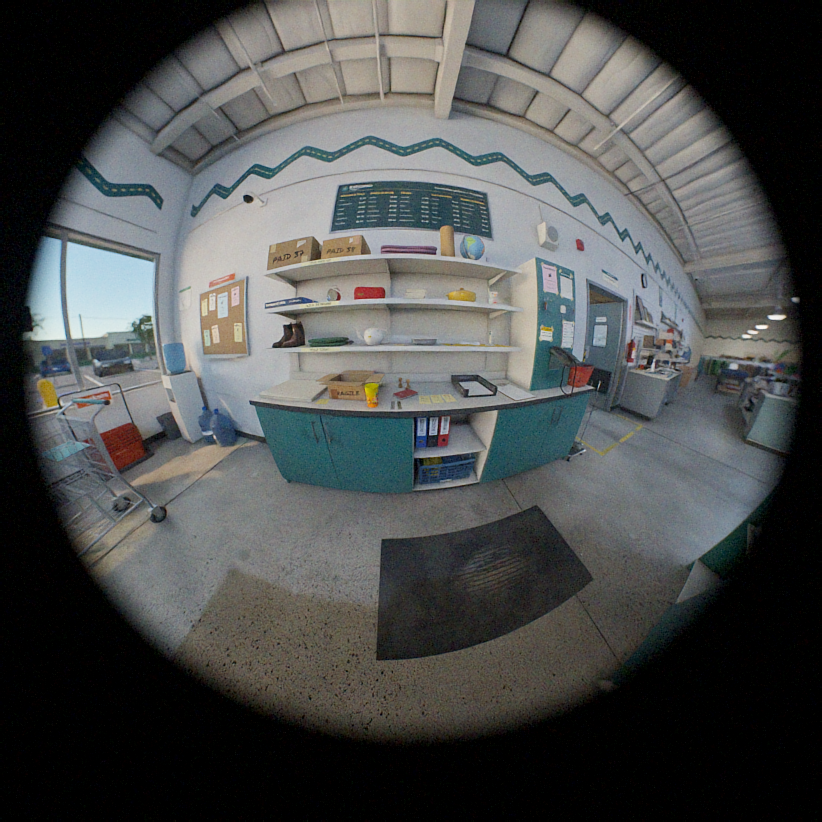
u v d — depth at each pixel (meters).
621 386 1.609
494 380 1.308
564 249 1.157
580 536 0.408
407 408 0.835
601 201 1.007
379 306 1.066
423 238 1.102
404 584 0.387
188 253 0.824
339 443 0.856
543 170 0.945
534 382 0.991
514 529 0.619
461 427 1.276
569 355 0.783
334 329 1.190
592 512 0.510
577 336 1.347
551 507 0.689
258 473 0.925
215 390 1.187
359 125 0.758
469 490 1.025
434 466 0.998
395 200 1.013
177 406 0.778
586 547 0.331
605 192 0.964
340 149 0.830
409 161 0.926
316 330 1.180
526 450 0.978
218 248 0.902
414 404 0.885
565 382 1.022
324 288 1.125
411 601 0.304
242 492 0.687
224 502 0.538
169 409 0.859
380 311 1.191
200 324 1.014
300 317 1.149
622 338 1.477
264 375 1.209
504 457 0.967
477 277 1.146
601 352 1.876
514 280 1.122
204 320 1.019
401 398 0.953
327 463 0.883
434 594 0.334
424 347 0.952
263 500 0.704
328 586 0.326
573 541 0.402
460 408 0.825
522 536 0.557
